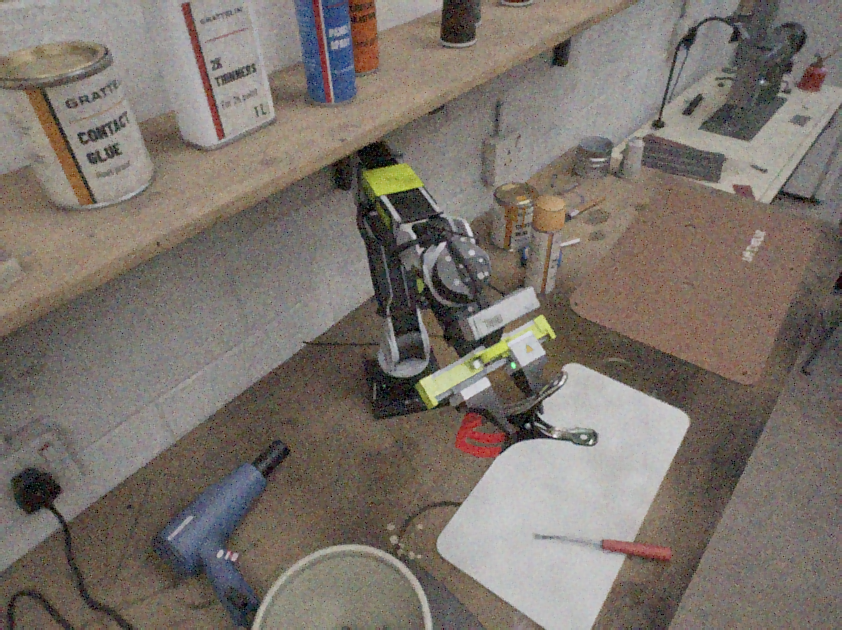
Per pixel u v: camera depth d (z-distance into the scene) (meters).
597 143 1.711
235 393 1.119
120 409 0.926
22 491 0.773
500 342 0.673
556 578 0.834
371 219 0.849
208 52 0.632
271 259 1.044
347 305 1.280
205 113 0.660
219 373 1.063
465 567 0.849
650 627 0.786
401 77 0.850
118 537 0.903
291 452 1.011
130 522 0.921
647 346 1.179
